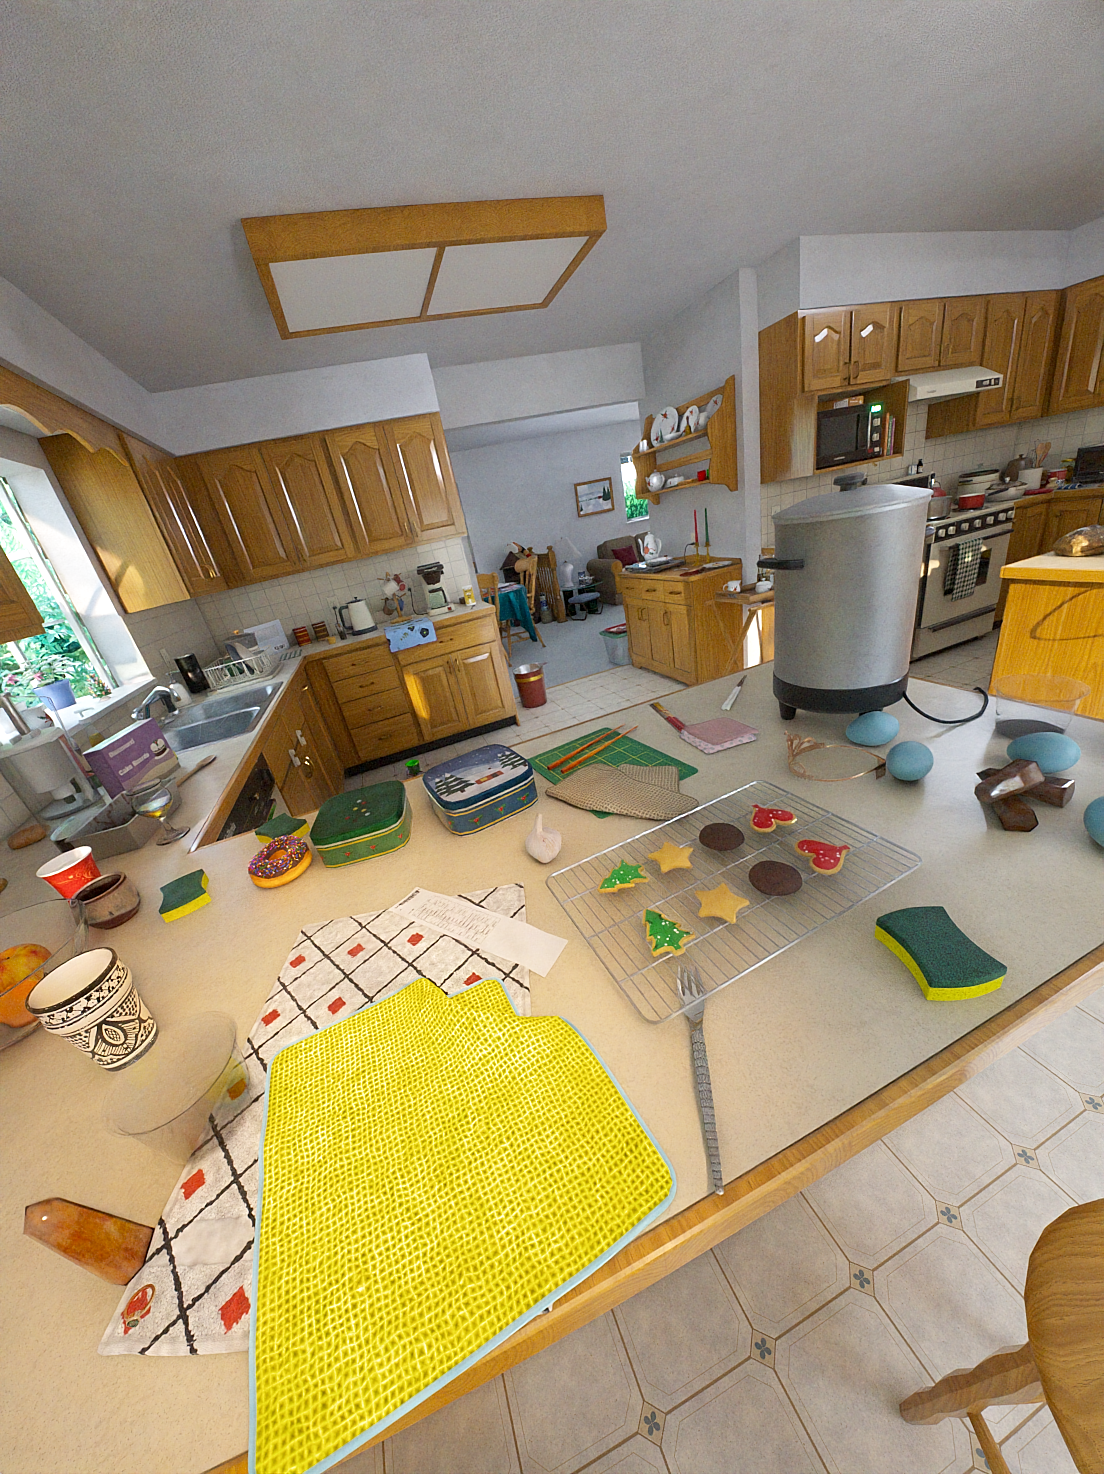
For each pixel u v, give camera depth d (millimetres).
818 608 801
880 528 716
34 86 931
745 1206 341
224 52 969
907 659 828
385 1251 348
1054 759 652
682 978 513
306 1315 323
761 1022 454
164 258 1564
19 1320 349
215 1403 296
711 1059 434
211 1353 317
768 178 1844
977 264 2744
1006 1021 408
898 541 724
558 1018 494
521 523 7174
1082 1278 438
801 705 892
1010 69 1440
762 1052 430
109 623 2204
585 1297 313
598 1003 506
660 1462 736
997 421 3181
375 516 3138
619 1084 430
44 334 1606
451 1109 432
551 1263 326
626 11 1069
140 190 1269
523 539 7263
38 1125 496
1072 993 422
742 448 3014
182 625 2884
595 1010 500
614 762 965
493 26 1046
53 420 1569
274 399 2752
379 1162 403
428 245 1663
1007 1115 1043
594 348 3494
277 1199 392
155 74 977
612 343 3487
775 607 900
